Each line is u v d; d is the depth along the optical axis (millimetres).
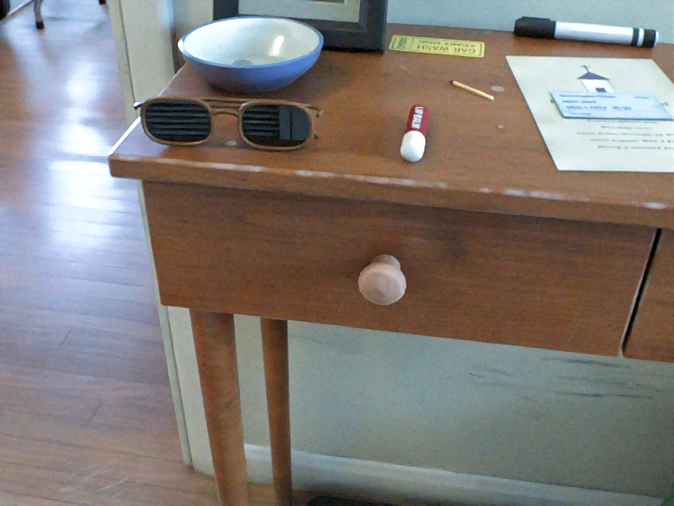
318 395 1148
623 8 753
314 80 659
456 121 596
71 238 1859
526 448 1143
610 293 570
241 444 817
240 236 596
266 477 1264
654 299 567
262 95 632
